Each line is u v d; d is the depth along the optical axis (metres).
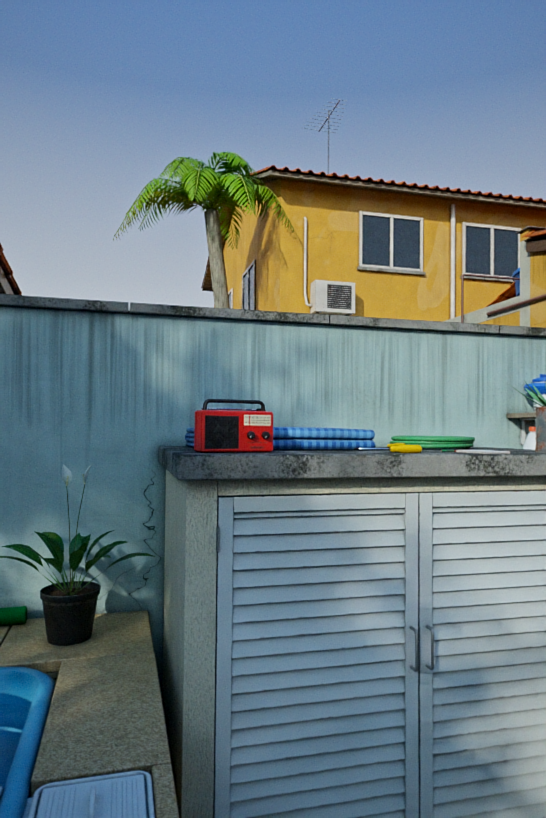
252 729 1.710
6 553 2.255
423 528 1.850
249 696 1.708
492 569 1.914
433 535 1.868
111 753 1.332
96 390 2.353
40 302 2.280
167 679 2.151
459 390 2.769
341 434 2.071
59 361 2.320
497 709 1.907
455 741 1.871
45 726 1.453
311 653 1.761
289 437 2.020
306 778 1.745
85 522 2.330
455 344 2.769
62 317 2.327
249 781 1.705
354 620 1.794
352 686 1.788
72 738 1.395
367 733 1.798
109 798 1.174
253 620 1.708
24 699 1.764
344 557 1.789
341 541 1.787
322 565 1.765
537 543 1.968
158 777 1.243
